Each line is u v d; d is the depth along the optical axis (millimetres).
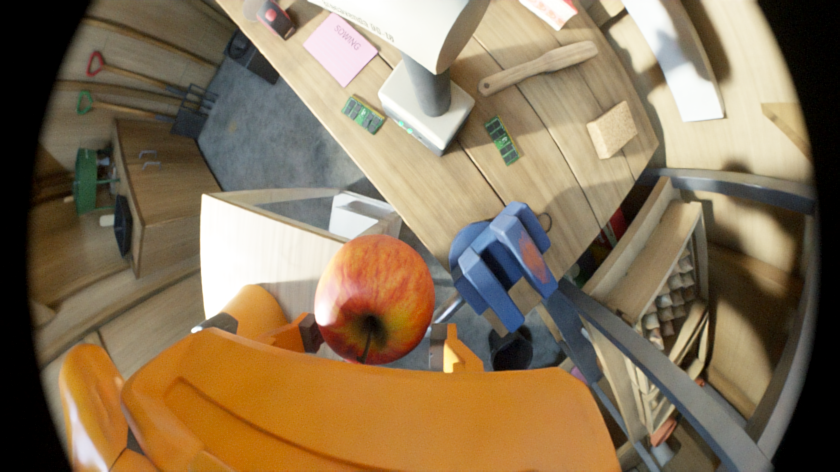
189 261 1014
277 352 83
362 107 312
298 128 1133
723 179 158
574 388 62
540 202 344
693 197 294
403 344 113
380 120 318
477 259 237
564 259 365
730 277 225
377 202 1100
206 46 765
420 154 331
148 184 595
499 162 332
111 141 383
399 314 106
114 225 443
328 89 306
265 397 60
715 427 61
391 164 334
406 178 339
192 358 66
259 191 489
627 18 205
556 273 370
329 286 108
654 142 306
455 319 1380
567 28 270
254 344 86
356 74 302
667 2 95
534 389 65
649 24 156
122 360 350
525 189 340
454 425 57
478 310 301
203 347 75
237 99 1065
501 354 1392
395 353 115
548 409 57
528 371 75
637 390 380
